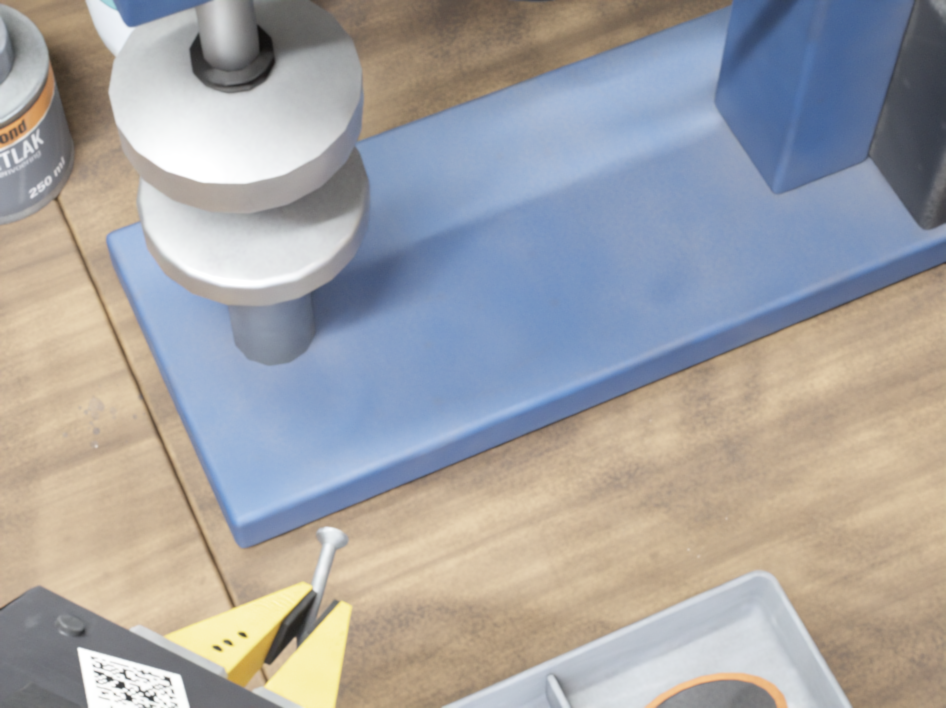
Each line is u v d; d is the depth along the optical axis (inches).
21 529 32.63
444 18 38.30
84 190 36.14
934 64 31.69
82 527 32.66
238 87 26.74
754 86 33.68
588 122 35.56
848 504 33.00
